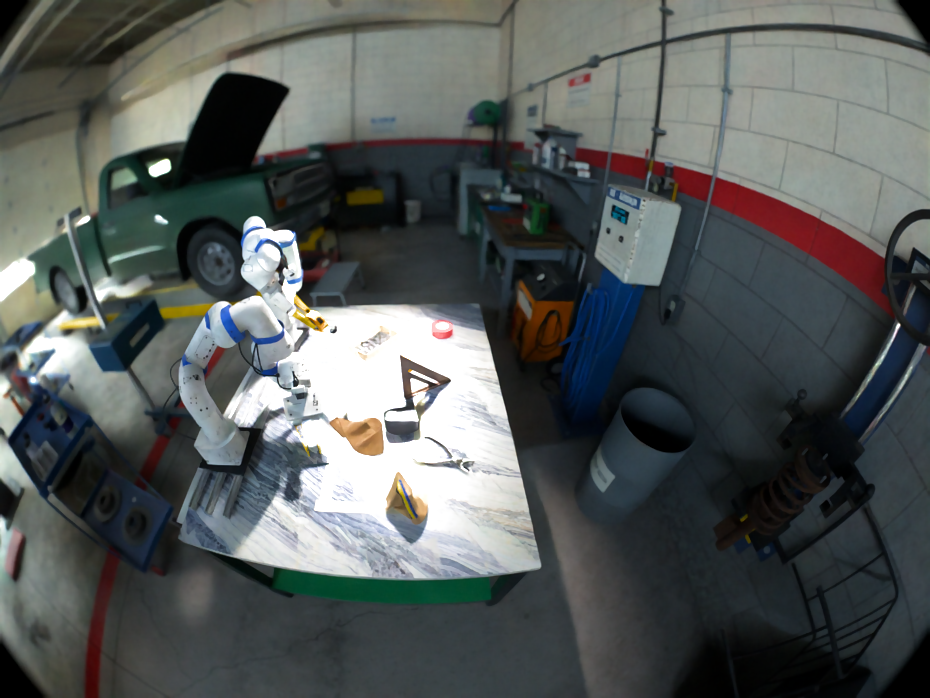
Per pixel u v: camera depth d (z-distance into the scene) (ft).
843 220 1.416
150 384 6.270
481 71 14.436
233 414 2.937
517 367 7.833
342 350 4.087
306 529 2.114
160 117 11.794
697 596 3.016
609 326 4.887
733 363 3.284
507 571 1.966
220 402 6.185
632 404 4.327
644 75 3.986
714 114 2.826
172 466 4.521
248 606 2.880
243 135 8.773
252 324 2.192
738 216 2.955
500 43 13.231
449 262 13.284
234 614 2.692
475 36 13.011
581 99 6.513
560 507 4.793
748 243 2.871
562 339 7.064
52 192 6.778
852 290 1.452
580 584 3.641
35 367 3.558
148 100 10.581
